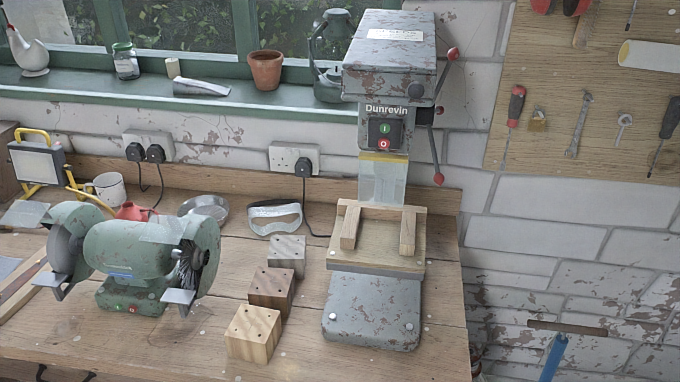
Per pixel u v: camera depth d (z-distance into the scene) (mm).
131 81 1517
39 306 1134
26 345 1042
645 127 1203
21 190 1532
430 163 1396
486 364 1833
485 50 1180
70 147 1564
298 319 1109
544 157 1291
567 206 1394
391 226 1058
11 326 1085
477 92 1245
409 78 746
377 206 1069
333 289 1140
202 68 1546
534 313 1652
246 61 1509
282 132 1400
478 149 1336
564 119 1224
